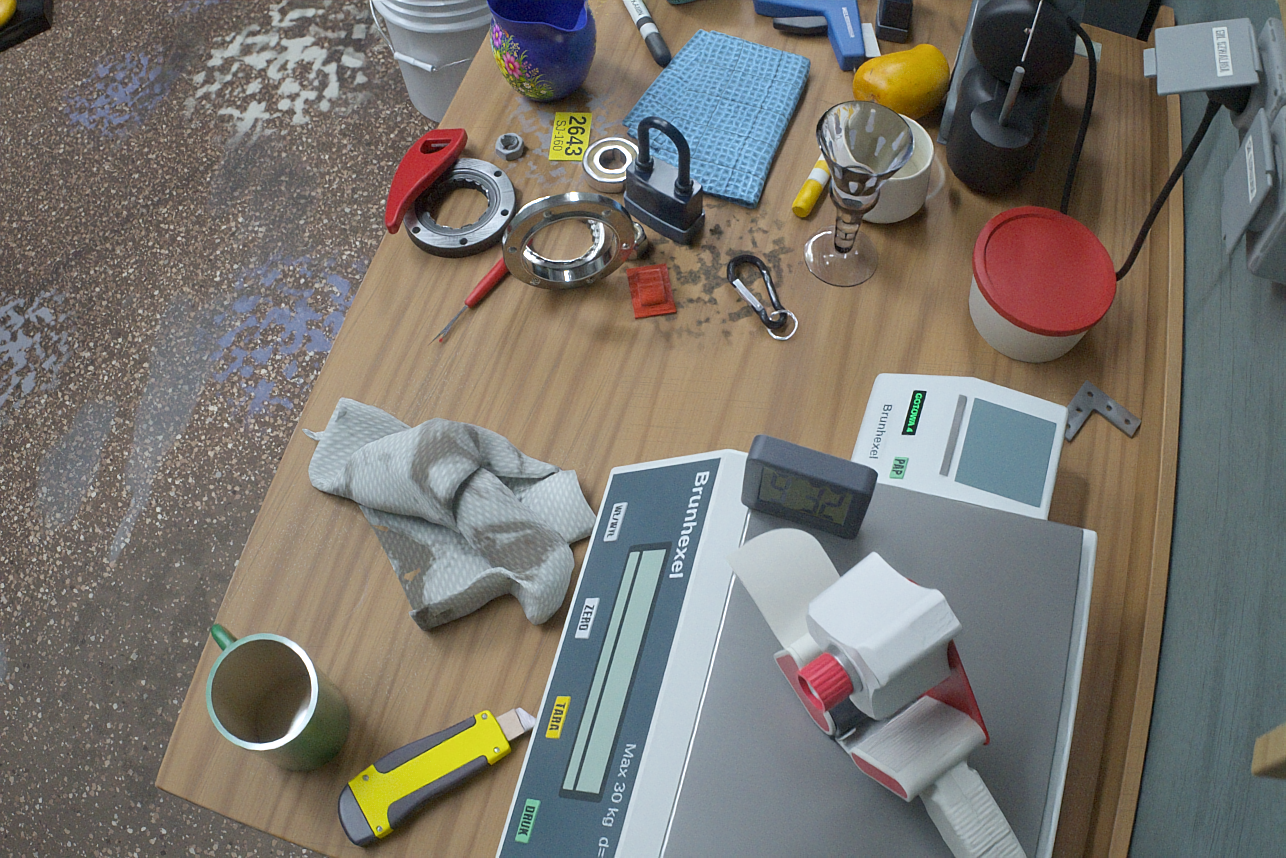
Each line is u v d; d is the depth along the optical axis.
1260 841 0.513
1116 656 0.827
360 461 0.871
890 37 1.112
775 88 1.062
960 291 0.978
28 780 1.528
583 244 1.003
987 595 0.711
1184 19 1.042
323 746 0.767
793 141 1.055
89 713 1.583
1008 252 0.916
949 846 0.611
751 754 0.668
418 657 0.837
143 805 1.521
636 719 0.710
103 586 1.678
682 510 0.781
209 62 2.193
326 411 0.931
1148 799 0.710
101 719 1.579
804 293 0.978
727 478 0.772
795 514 0.722
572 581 0.863
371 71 2.159
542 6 1.064
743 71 1.073
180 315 1.906
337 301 1.911
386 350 0.957
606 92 1.086
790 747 0.670
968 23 1.070
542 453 0.912
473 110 1.078
